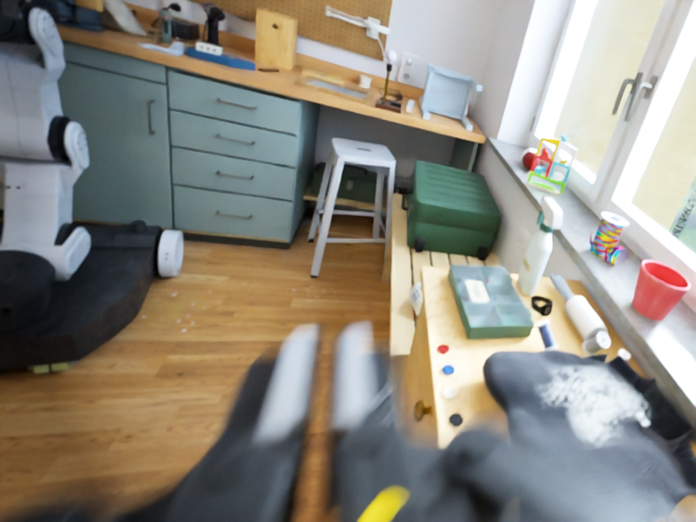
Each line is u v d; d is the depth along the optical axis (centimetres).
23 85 103.9
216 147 164.5
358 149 186.7
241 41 194.9
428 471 6.7
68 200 123.9
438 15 222.6
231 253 184.6
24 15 95.9
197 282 161.9
